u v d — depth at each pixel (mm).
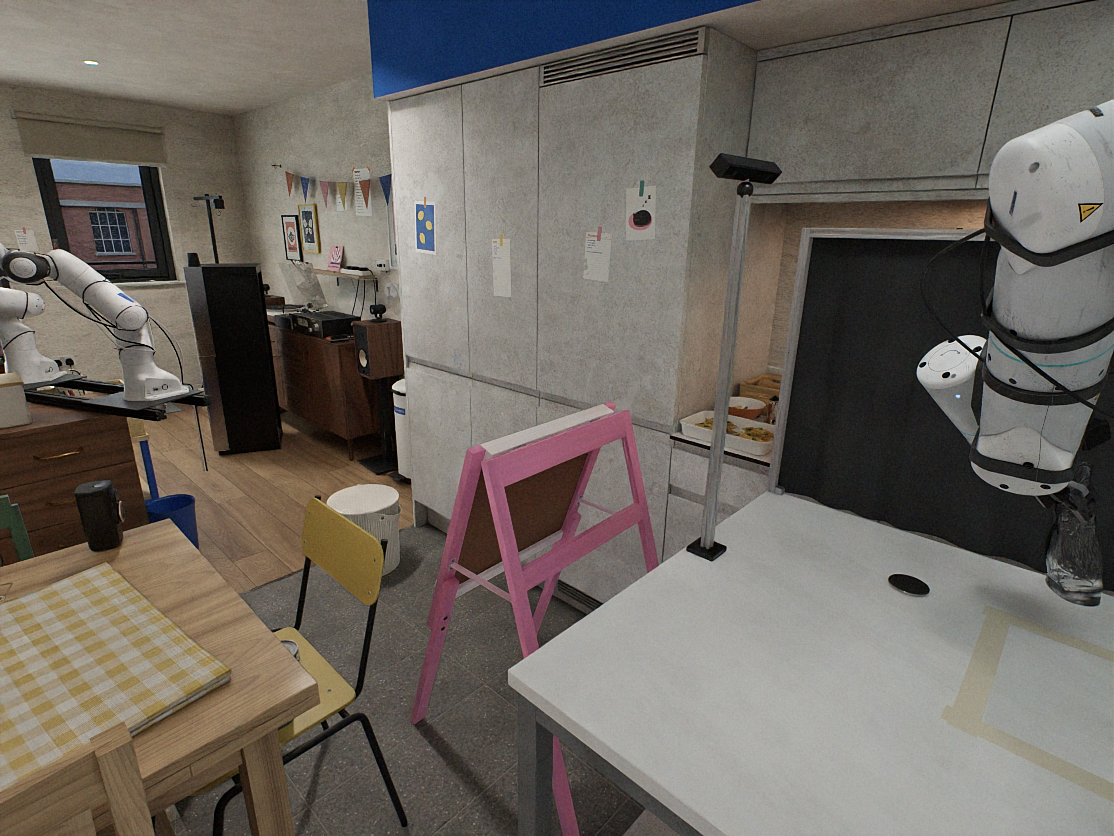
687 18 1451
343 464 3844
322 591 2505
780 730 769
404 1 2156
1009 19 1311
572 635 943
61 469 2210
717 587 1078
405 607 2408
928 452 1242
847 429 1339
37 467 2157
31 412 2288
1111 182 428
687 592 1061
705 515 1171
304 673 1020
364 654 1367
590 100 1767
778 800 674
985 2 1317
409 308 2663
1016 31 1306
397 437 3528
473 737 1798
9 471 2102
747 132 1750
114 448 2319
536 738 873
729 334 1054
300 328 3957
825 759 728
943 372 827
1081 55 1244
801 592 1067
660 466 1876
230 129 5070
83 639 1076
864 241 1241
